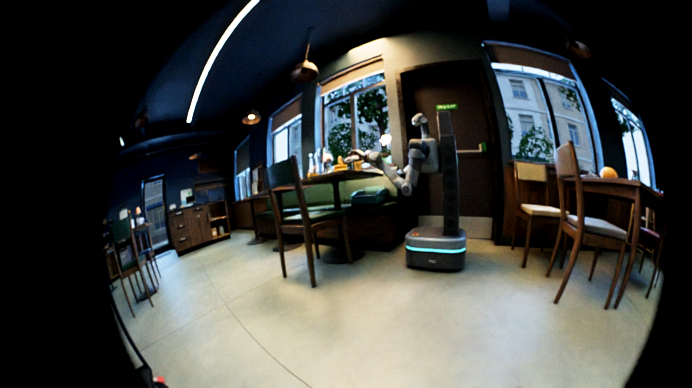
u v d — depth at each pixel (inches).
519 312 26.59
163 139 43.24
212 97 58.17
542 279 34.95
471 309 31.19
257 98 94.12
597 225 16.83
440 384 16.94
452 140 41.11
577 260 38.22
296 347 23.92
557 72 25.74
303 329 28.58
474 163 67.50
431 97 65.81
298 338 26.11
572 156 17.40
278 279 48.87
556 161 25.86
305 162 97.46
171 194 89.66
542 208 39.32
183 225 76.40
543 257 47.08
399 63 58.43
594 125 25.37
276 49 48.08
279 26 29.74
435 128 70.16
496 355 19.13
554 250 32.99
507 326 24.19
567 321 18.69
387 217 64.60
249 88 75.34
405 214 79.30
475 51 41.64
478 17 27.96
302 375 18.54
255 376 16.05
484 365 18.12
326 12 30.74
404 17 40.27
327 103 86.78
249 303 34.98
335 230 75.46
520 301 29.63
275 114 102.95
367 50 61.00
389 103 67.56
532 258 48.13
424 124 45.59
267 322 29.23
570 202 41.00
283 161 36.13
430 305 34.61
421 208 83.68
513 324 24.15
